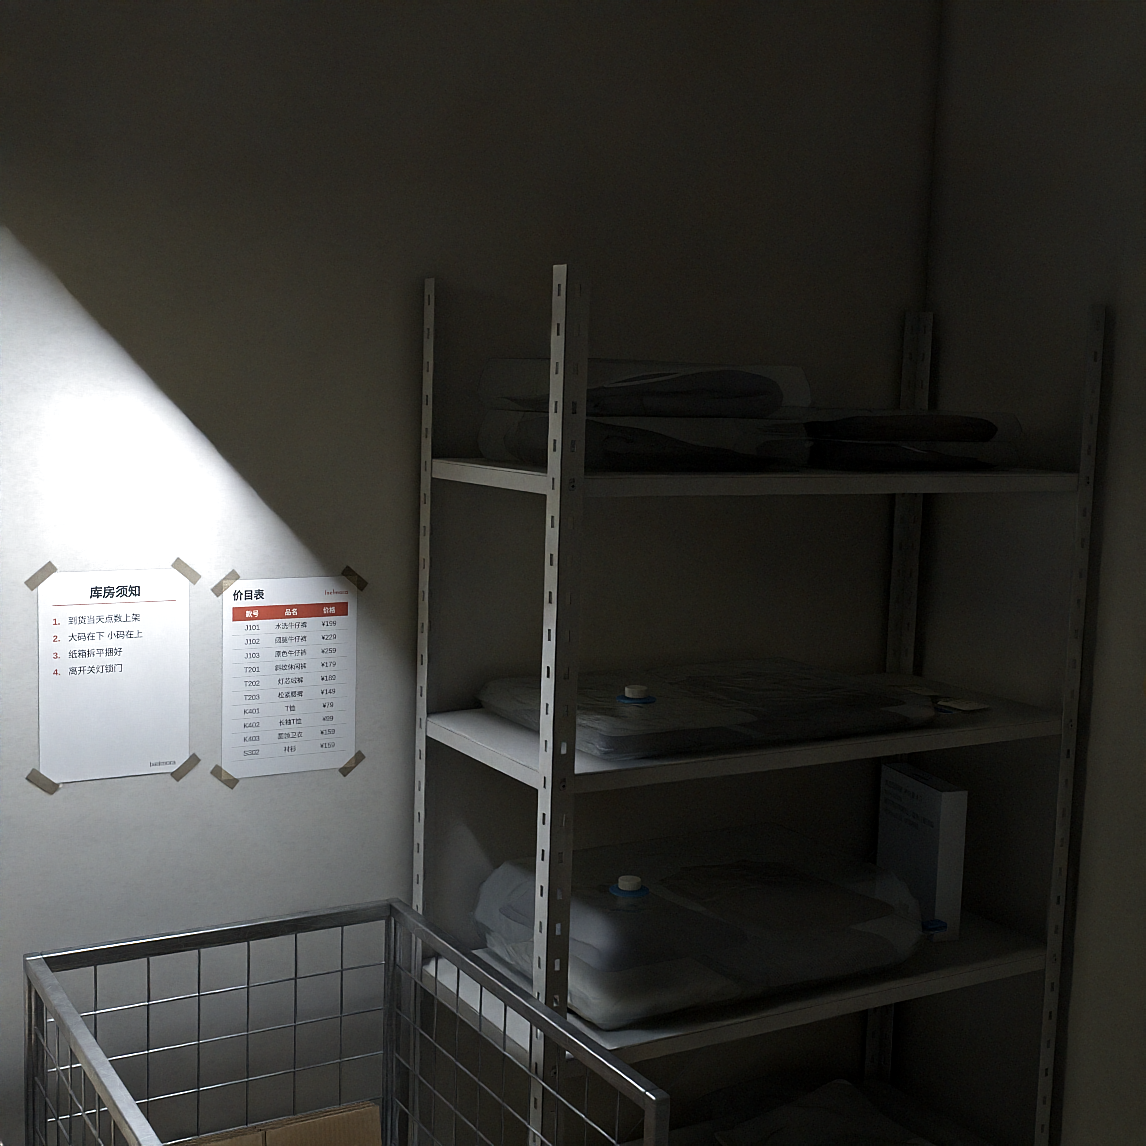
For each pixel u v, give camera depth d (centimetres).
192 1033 232.1
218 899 231.7
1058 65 259.5
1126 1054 253.8
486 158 240.0
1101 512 254.7
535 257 246.2
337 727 238.2
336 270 229.8
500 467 216.7
